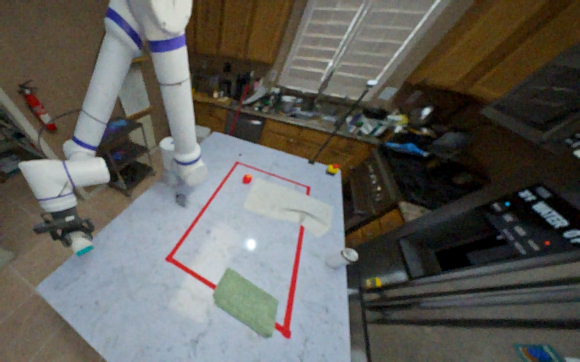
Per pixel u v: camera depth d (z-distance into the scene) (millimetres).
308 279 750
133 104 2106
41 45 1237
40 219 1924
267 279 741
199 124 2640
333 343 601
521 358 407
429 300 621
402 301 700
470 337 493
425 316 609
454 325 533
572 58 828
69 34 1347
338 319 652
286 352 579
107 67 490
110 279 711
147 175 2546
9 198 2115
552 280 414
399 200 1128
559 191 461
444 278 563
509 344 430
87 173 542
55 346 1205
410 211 1055
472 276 509
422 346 581
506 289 471
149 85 2270
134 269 743
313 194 1133
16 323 1282
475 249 651
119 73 513
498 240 606
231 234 889
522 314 431
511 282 469
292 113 2103
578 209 423
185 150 732
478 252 621
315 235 908
